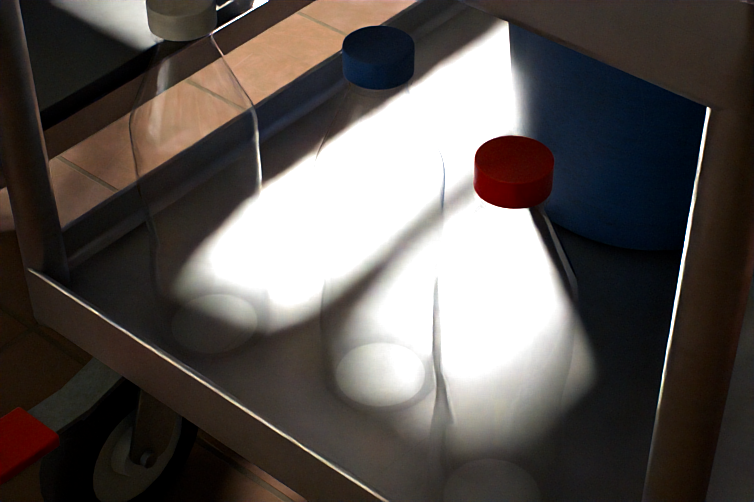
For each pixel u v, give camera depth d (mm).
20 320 1138
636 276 899
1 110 794
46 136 954
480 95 1043
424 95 1043
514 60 901
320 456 758
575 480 779
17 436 875
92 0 1104
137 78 997
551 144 895
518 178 620
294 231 931
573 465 786
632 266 906
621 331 863
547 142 898
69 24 1079
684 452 575
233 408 790
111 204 917
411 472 783
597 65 830
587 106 854
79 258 910
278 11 1084
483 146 637
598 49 496
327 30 1447
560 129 881
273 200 955
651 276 899
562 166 899
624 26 484
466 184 967
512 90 928
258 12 1067
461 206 950
